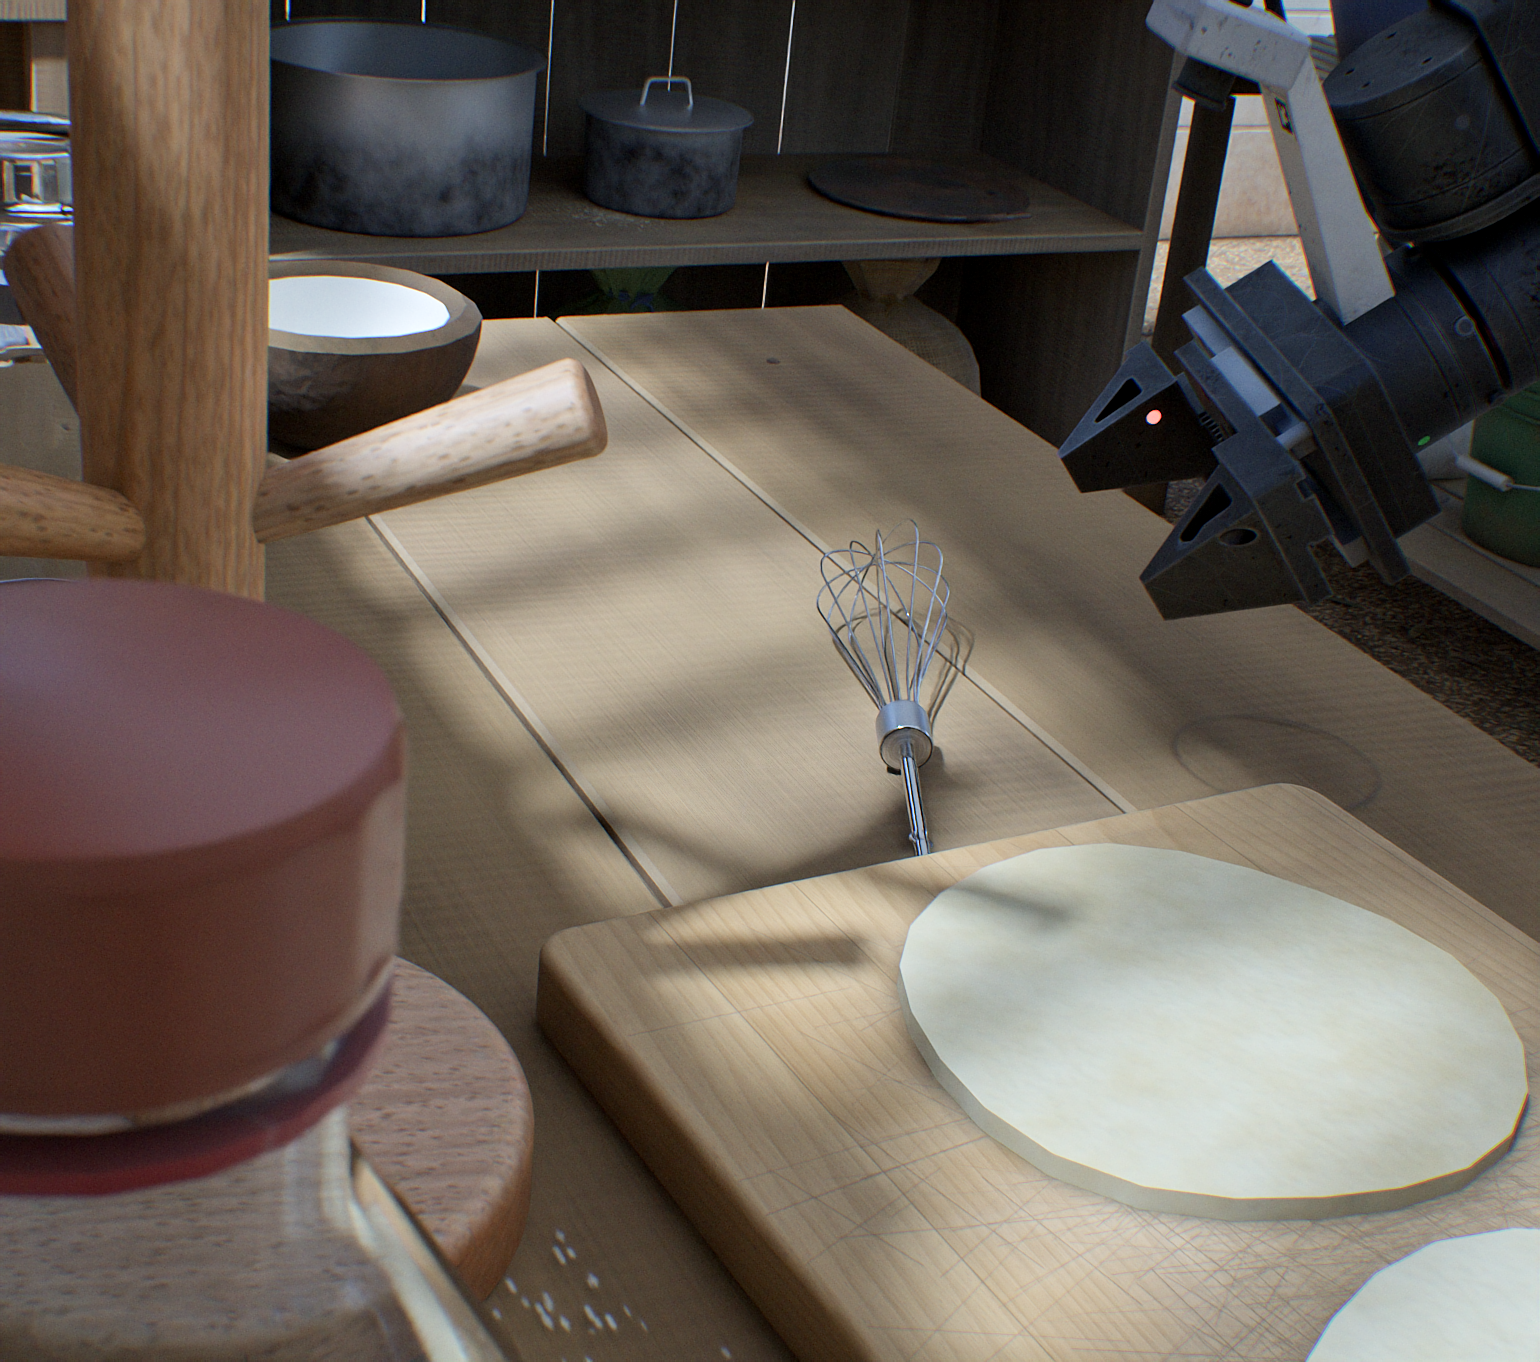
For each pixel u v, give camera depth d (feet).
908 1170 1.645
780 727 2.403
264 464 1.426
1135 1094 1.721
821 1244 1.563
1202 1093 1.730
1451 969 1.925
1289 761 2.456
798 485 3.050
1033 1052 1.757
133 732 0.395
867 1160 1.651
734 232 8.445
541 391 1.398
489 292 9.371
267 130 1.339
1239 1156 1.664
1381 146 2.219
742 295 9.872
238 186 1.322
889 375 3.506
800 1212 1.591
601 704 2.412
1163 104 8.840
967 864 2.045
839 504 3.003
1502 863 2.298
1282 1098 1.734
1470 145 2.188
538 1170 1.724
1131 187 9.083
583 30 9.062
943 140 9.959
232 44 1.285
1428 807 2.392
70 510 1.321
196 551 1.401
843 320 3.739
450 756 2.287
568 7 8.996
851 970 1.872
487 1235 1.560
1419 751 2.509
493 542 2.773
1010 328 9.987
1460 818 2.377
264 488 1.423
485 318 9.412
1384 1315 1.523
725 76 9.405
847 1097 1.716
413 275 3.088
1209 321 2.420
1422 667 9.636
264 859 0.375
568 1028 1.823
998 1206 1.618
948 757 2.378
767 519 2.925
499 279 9.365
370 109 7.735
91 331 1.350
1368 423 2.234
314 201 7.917
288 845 0.378
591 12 9.044
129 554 1.388
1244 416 2.229
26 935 0.361
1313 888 2.066
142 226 1.308
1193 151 10.193
